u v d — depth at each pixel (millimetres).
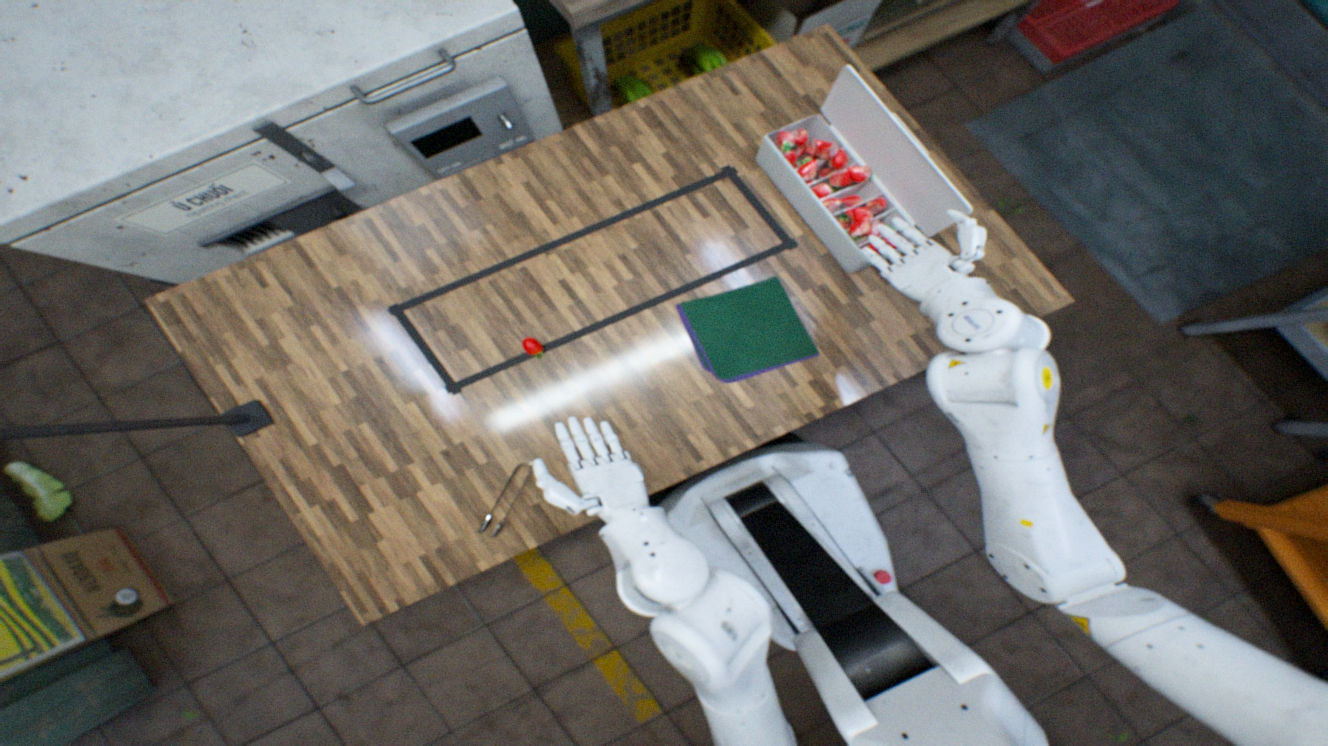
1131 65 1537
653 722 1352
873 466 1443
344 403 721
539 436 718
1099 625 426
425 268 746
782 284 749
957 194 583
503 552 698
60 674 1240
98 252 759
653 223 759
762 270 752
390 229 753
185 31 674
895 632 612
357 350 730
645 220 759
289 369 726
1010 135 1562
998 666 1380
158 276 872
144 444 1428
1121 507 1436
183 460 1424
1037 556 466
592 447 717
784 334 732
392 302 740
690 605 410
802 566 790
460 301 741
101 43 670
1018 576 501
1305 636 1398
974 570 1410
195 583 1384
